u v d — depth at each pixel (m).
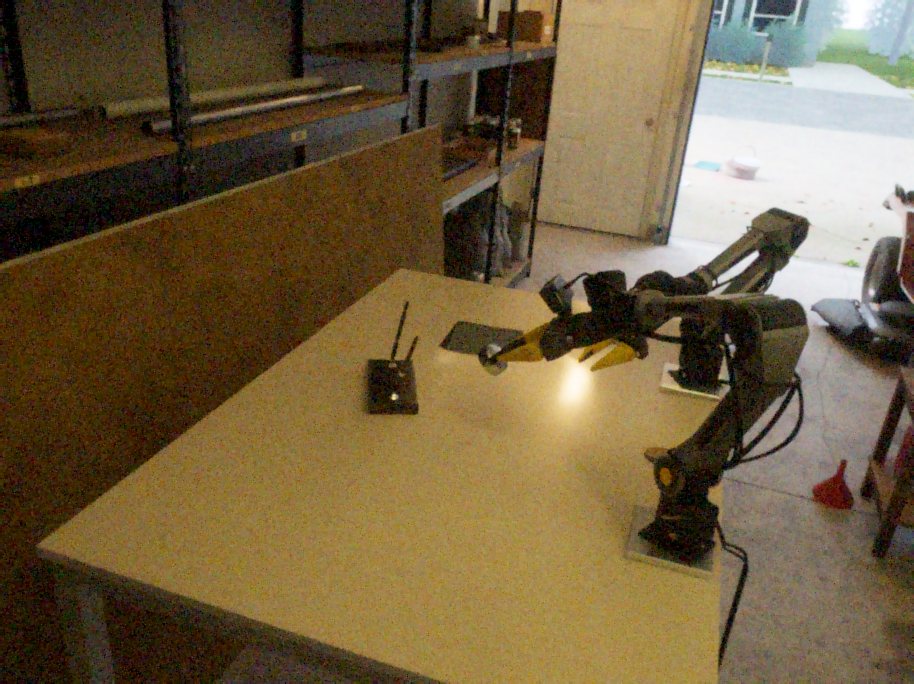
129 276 1.538
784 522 2.813
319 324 2.279
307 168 2.111
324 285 2.278
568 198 6.175
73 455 1.460
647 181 5.903
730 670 2.160
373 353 1.772
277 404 1.529
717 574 1.158
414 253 2.884
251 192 1.884
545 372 1.745
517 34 4.330
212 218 1.757
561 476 1.367
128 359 1.564
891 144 12.039
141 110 1.903
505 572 1.129
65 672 1.509
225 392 1.885
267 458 1.354
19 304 1.308
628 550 1.172
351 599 1.058
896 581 2.557
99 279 1.466
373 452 1.395
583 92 5.833
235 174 2.711
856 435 3.445
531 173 6.176
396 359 1.752
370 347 1.801
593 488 1.340
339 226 2.319
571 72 5.811
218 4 2.442
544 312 2.079
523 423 1.528
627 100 5.741
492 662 0.975
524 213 4.844
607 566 1.157
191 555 1.115
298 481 1.298
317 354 1.747
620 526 1.248
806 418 3.559
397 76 3.775
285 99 2.171
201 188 2.552
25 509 1.372
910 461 2.501
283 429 1.445
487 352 1.371
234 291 1.869
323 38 3.067
